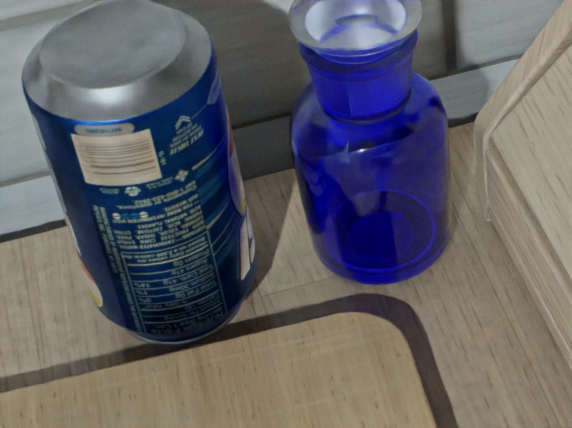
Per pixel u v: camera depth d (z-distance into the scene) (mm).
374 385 501
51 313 555
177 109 463
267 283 562
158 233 491
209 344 517
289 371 507
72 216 496
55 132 464
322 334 518
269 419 492
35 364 538
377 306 551
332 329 519
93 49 479
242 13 586
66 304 558
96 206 483
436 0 614
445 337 539
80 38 481
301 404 496
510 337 537
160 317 519
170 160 473
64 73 465
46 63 466
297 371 507
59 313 555
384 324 520
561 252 498
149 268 501
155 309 516
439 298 552
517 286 555
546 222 508
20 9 553
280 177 604
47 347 543
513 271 561
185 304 517
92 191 478
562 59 529
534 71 535
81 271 570
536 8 634
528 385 521
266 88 615
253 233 581
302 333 519
